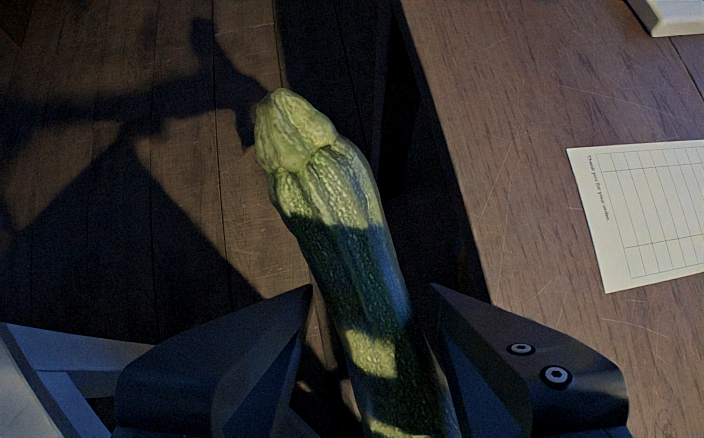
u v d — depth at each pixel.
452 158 0.238
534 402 0.067
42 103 1.154
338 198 0.123
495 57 0.261
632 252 0.221
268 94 0.125
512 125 0.245
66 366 0.252
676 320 0.210
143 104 1.148
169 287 0.986
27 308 0.953
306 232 0.127
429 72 0.256
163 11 1.266
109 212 1.042
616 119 0.250
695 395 0.196
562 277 0.217
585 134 0.245
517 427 0.100
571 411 0.066
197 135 1.115
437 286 0.137
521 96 0.252
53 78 1.184
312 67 1.189
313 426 0.895
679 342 0.206
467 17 0.272
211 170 1.083
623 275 0.217
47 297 0.965
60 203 1.048
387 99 0.650
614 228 0.225
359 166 0.126
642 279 0.216
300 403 0.911
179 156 1.095
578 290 0.215
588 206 0.229
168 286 0.986
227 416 0.073
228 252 1.016
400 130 0.751
